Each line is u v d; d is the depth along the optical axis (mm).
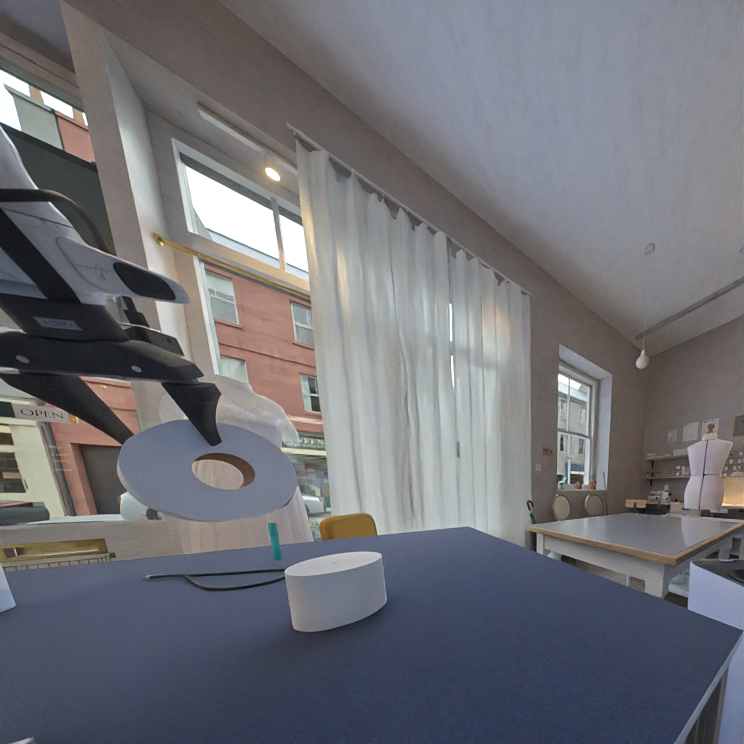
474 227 2017
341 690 250
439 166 1719
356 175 1486
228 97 1184
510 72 1330
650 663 290
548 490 2944
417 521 1923
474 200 1920
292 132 1327
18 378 223
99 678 264
